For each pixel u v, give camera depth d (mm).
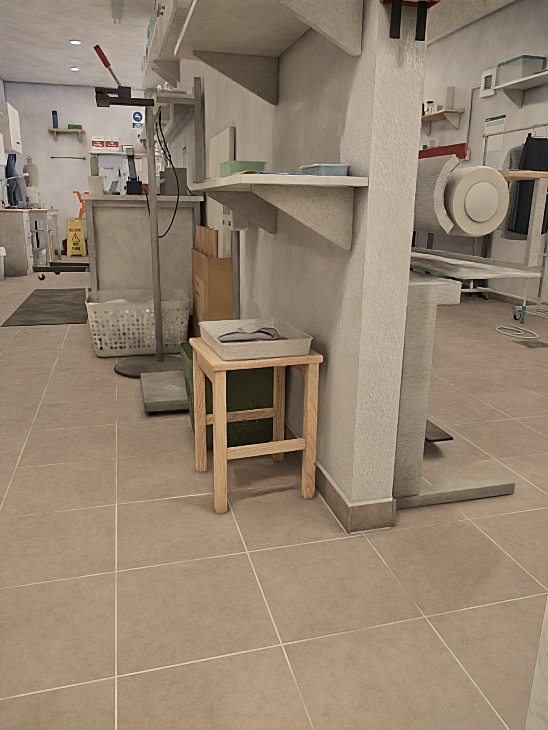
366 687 1037
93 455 1970
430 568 1380
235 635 1158
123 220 3575
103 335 3241
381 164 1282
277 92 1946
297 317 1875
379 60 1219
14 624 1180
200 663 1086
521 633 1174
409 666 1086
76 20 5579
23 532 1507
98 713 977
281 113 1915
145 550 1437
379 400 1447
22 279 6354
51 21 5621
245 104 2418
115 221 3564
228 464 1916
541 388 2770
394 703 1005
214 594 1278
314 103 1599
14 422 2254
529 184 4329
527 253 1555
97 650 1114
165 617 1205
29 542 1464
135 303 3139
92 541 1472
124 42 6324
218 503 1600
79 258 8788
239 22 1552
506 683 1050
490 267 1695
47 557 1403
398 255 1353
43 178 8923
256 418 1881
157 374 2678
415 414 1571
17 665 1076
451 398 2606
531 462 1962
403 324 1406
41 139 8772
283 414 1903
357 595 1282
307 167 1391
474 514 1626
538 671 223
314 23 1241
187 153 4414
